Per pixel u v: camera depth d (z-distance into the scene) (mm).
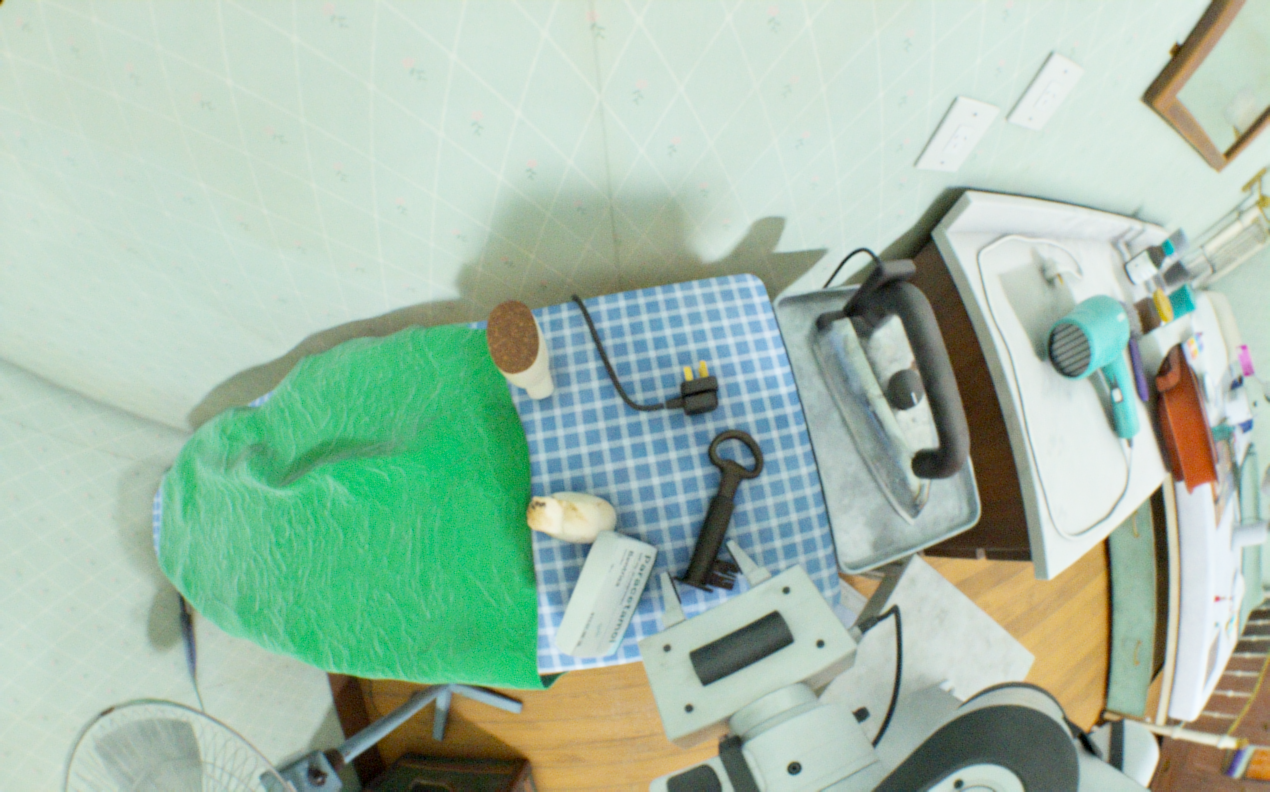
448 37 198
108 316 248
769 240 520
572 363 412
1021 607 1065
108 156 111
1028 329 418
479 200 363
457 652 328
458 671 323
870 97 294
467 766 925
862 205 461
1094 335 313
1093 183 371
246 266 321
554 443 391
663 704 235
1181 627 526
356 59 186
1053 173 369
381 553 362
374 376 412
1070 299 433
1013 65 220
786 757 163
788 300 447
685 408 371
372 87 213
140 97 99
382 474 372
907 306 315
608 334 420
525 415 399
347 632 337
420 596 351
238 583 343
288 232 309
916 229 521
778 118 322
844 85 282
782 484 377
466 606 349
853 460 406
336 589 350
